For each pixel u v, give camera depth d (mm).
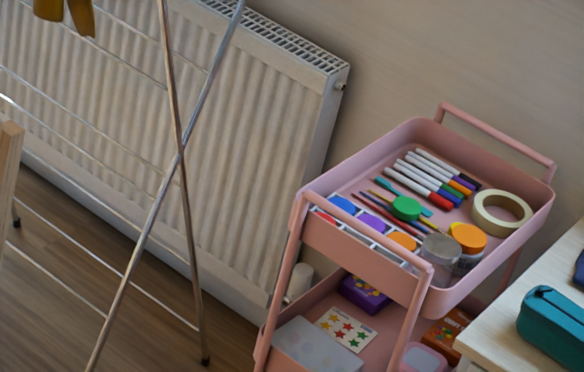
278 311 1974
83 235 2881
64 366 2521
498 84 2155
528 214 2047
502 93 2156
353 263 1849
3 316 2601
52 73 2716
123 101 2614
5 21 2751
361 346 2162
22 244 2807
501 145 2198
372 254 1820
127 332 2646
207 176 2534
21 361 2505
